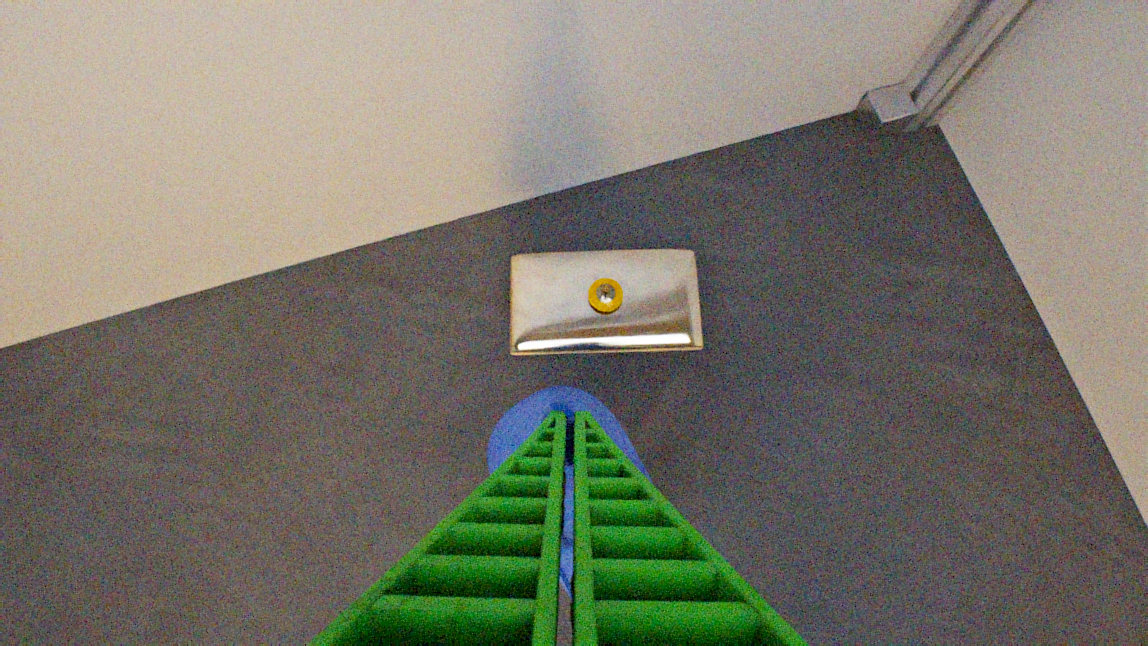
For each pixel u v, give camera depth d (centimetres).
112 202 44.3
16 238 44.6
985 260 60.1
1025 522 53.1
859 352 57.6
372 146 47.3
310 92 40.3
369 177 51.0
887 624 50.9
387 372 57.4
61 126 36.6
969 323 58.3
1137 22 42.2
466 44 40.5
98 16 30.9
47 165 39.1
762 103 58.3
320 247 59.0
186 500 54.3
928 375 56.9
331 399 56.7
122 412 56.5
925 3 50.8
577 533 10.2
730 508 53.7
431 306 59.2
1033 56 51.1
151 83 35.8
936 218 61.4
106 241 48.2
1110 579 51.7
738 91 55.2
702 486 54.3
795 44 51.0
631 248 60.7
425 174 53.0
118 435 55.9
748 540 53.0
